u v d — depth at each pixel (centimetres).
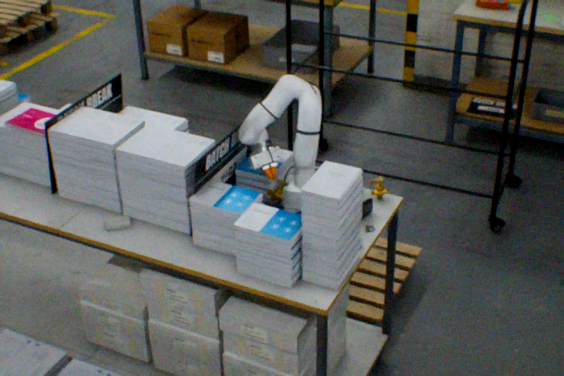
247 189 298.1
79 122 320.1
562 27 472.6
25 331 366.2
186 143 306.8
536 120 519.9
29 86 625.8
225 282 285.8
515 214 471.7
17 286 392.8
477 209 476.6
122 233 309.5
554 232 456.4
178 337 327.8
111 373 325.9
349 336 360.0
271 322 300.3
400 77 628.0
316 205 266.2
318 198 264.2
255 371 313.9
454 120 531.0
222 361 326.6
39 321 371.7
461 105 539.0
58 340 361.0
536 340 384.8
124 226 311.6
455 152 531.7
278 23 725.4
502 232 457.2
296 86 297.2
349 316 401.0
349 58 604.9
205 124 569.7
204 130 562.4
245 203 290.5
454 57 509.7
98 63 659.6
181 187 298.4
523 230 458.5
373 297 390.9
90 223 315.4
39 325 369.4
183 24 601.8
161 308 325.4
